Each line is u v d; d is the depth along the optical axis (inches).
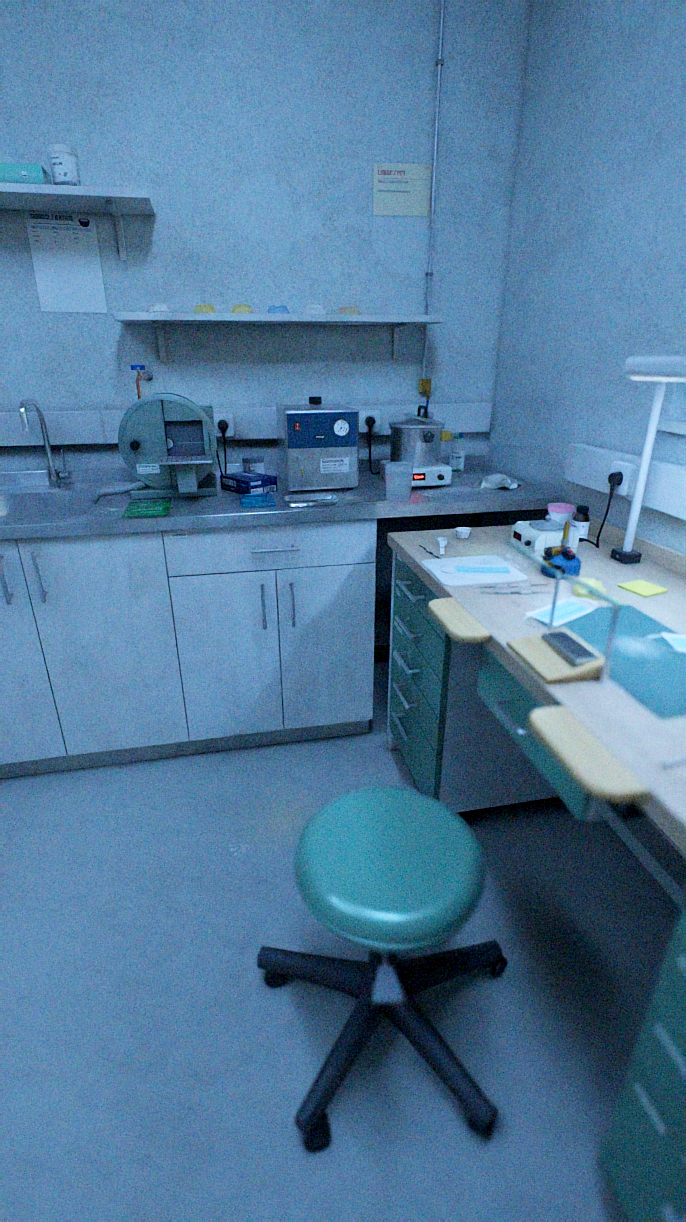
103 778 77.96
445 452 94.56
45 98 67.98
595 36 62.66
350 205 78.33
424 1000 50.71
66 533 64.28
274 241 78.21
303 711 80.69
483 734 62.51
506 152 79.55
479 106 76.84
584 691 36.86
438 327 86.74
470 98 76.30
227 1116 42.99
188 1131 42.17
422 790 68.39
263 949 51.29
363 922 36.41
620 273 61.95
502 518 93.07
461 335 87.85
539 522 63.82
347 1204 38.48
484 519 99.59
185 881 62.45
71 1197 38.87
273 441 88.45
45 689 71.82
